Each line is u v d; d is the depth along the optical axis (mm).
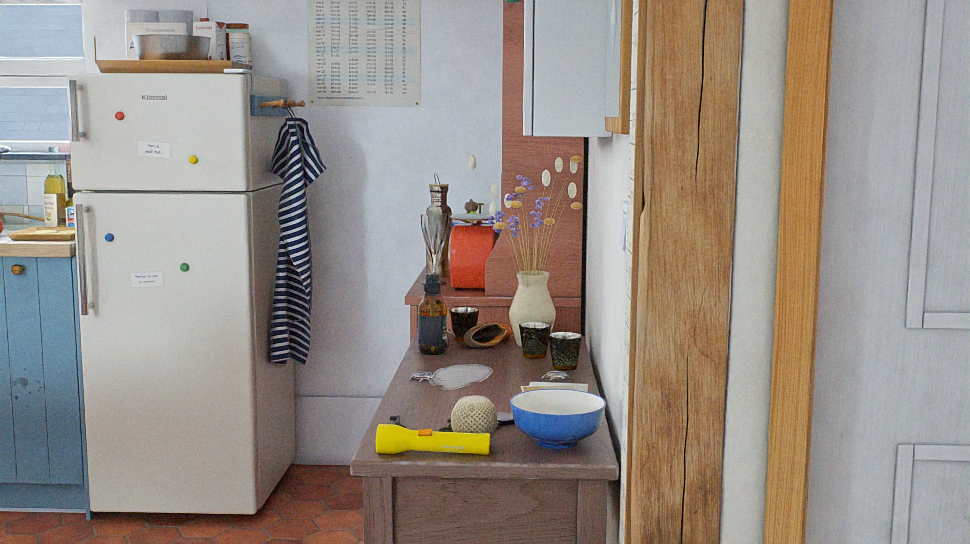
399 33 3621
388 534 1532
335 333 3792
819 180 1262
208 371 3196
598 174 2153
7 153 3712
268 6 3625
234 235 3129
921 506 1395
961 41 1303
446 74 3638
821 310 1360
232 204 3116
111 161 3110
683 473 1327
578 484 1510
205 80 3063
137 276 3158
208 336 3179
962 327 1352
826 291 1356
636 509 1341
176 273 3154
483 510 1531
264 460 3365
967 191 1330
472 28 3611
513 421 1703
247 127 3117
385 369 3805
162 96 3074
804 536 1342
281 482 3668
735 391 1319
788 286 1283
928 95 1309
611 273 1807
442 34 3618
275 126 3466
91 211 3135
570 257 2526
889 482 1391
